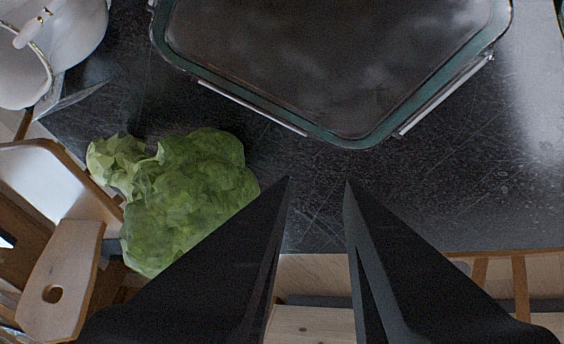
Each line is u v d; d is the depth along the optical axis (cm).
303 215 53.4
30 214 299.0
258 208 11.0
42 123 53.7
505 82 31.7
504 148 36.7
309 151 44.2
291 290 269.4
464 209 44.4
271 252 10.6
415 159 40.9
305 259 233.1
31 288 148.2
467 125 36.0
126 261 39.6
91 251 144.0
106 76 43.6
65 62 32.2
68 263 146.0
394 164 42.2
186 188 37.6
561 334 180.3
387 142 40.3
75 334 131.6
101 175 46.9
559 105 31.6
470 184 41.4
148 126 48.2
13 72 33.3
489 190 41.2
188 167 39.3
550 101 31.7
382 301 9.1
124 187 45.0
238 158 42.9
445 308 8.0
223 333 6.6
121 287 357.3
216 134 42.1
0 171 143.7
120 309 7.1
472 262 193.7
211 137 41.4
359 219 11.2
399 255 9.5
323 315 245.8
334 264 228.9
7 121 210.0
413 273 9.0
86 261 142.8
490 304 8.1
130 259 38.5
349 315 238.6
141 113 46.7
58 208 152.3
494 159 38.0
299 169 46.8
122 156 45.9
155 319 6.8
